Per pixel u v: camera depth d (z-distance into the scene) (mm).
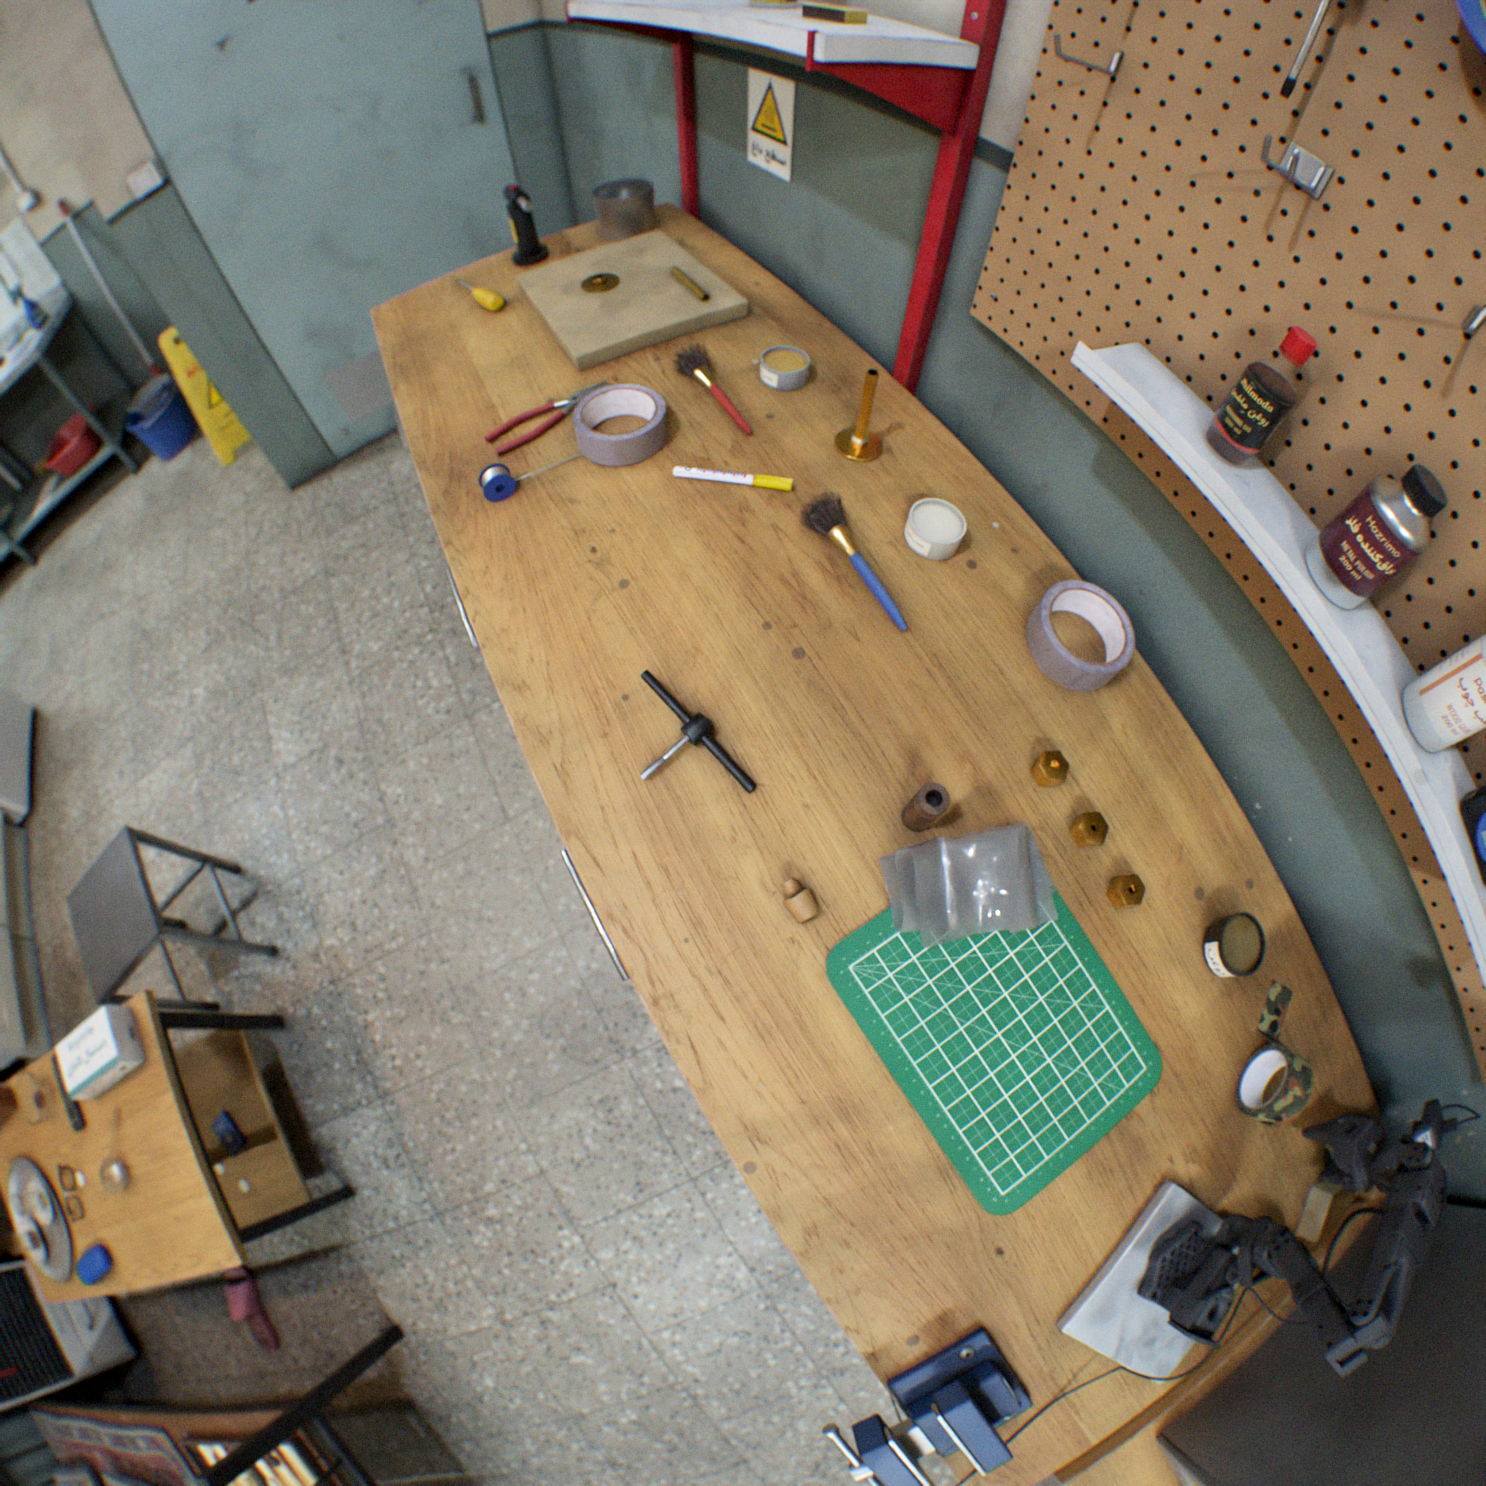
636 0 428
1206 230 299
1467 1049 335
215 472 1889
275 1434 500
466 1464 872
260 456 1897
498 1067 1252
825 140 592
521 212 797
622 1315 1066
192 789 1450
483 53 905
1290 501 368
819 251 761
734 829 567
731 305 786
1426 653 306
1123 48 230
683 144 812
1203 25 166
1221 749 594
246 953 1307
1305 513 366
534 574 657
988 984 519
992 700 611
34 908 1294
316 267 1221
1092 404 515
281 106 746
